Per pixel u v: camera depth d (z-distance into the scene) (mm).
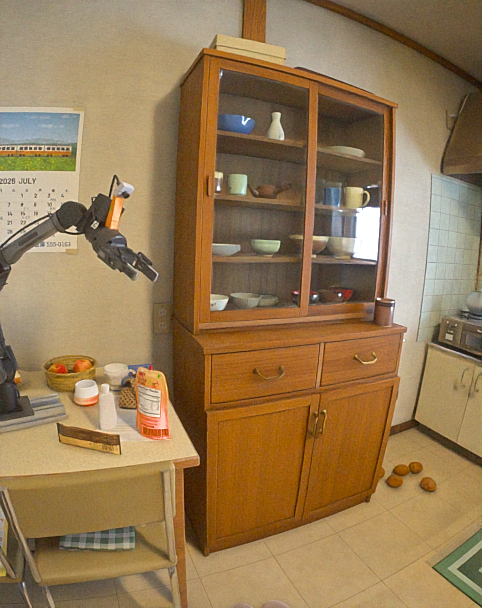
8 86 1092
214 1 1318
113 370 1260
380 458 1549
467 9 1287
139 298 1474
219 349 1125
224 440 1192
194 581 1160
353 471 1500
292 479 1357
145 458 841
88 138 1266
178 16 1279
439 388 2111
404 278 2055
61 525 619
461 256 2254
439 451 2050
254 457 1257
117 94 1269
